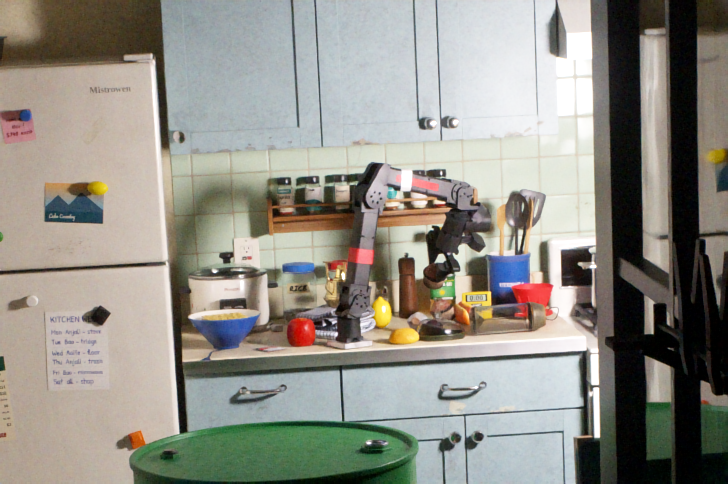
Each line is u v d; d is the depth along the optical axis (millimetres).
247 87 5601
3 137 5137
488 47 5630
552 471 5601
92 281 5230
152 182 5190
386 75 5624
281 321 5985
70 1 5819
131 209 5200
